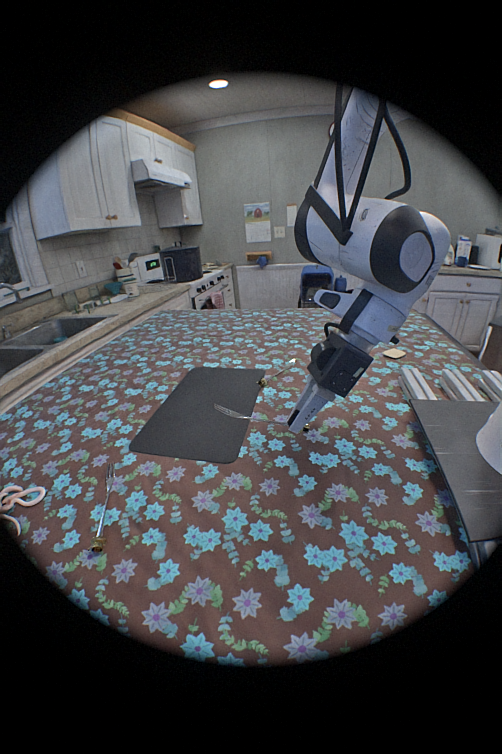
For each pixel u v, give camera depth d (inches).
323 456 17.79
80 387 28.46
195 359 32.84
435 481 15.06
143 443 19.95
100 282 73.27
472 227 91.87
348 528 13.19
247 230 111.70
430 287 87.31
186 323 46.25
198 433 20.63
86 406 25.00
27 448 19.76
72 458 18.76
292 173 97.48
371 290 13.48
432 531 12.36
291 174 97.73
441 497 14.03
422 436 18.54
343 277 109.64
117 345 39.21
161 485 16.46
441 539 11.88
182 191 94.06
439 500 13.89
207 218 112.44
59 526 13.71
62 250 59.86
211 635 9.21
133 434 21.01
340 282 108.15
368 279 11.70
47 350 37.44
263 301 126.04
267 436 19.89
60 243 58.98
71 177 47.31
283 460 17.74
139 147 66.94
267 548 12.63
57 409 24.77
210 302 92.17
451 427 16.56
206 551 12.64
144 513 14.68
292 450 18.48
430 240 10.35
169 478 16.94
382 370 27.37
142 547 12.84
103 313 54.75
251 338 37.85
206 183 105.19
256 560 12.13
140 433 21.01
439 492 14.34
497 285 80.41
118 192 62.05
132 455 18.93
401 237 9.78
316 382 16.85
